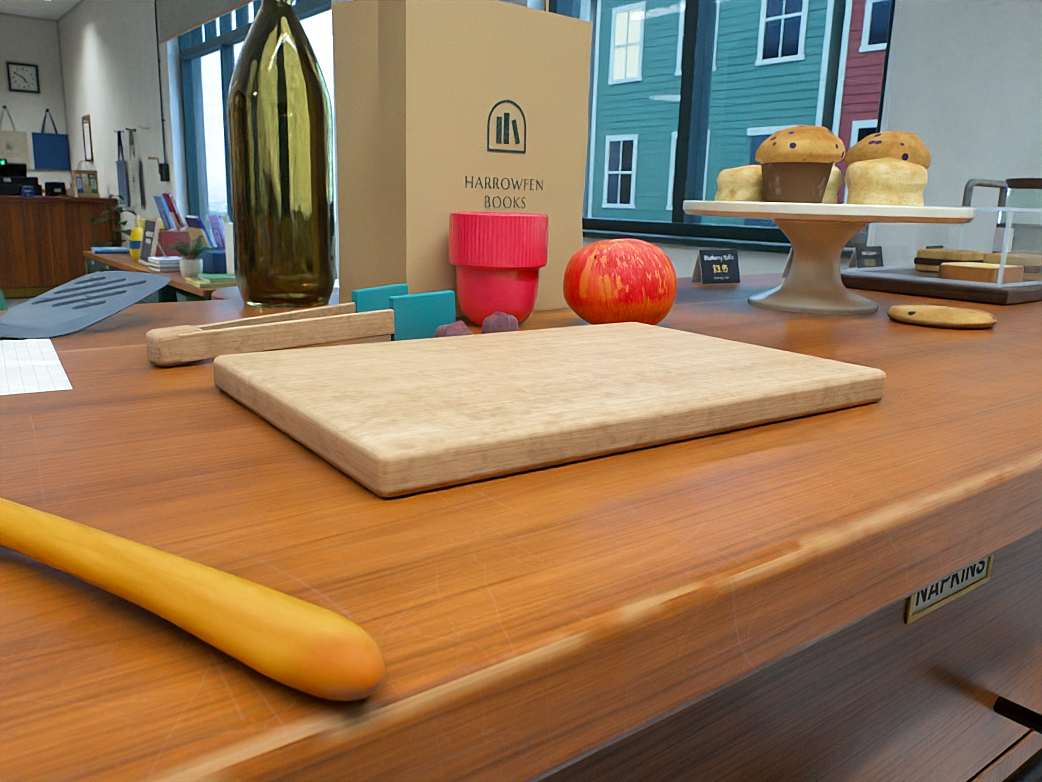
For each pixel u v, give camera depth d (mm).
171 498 283
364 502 284
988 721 464
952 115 1862
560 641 202
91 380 452
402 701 176
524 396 365
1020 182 1281
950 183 1882
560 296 799
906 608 375
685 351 487
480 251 644
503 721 193
